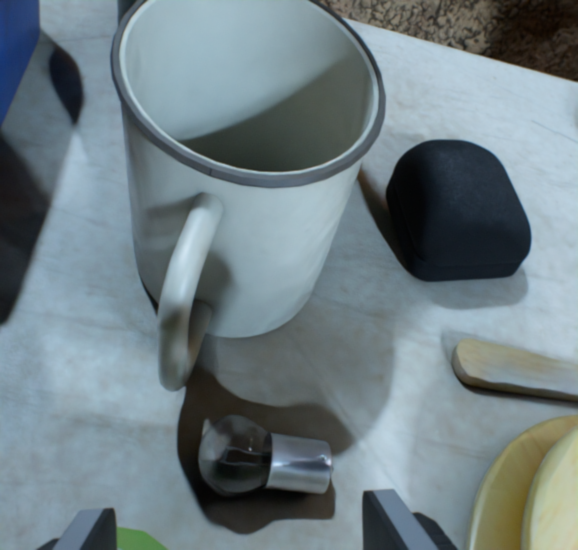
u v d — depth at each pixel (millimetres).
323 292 249
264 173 162
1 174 248
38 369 207
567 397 243
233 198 168
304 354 232
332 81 221
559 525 178
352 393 227
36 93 276
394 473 213
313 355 232
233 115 251
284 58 229
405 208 262
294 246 192
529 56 868
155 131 162
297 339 235
